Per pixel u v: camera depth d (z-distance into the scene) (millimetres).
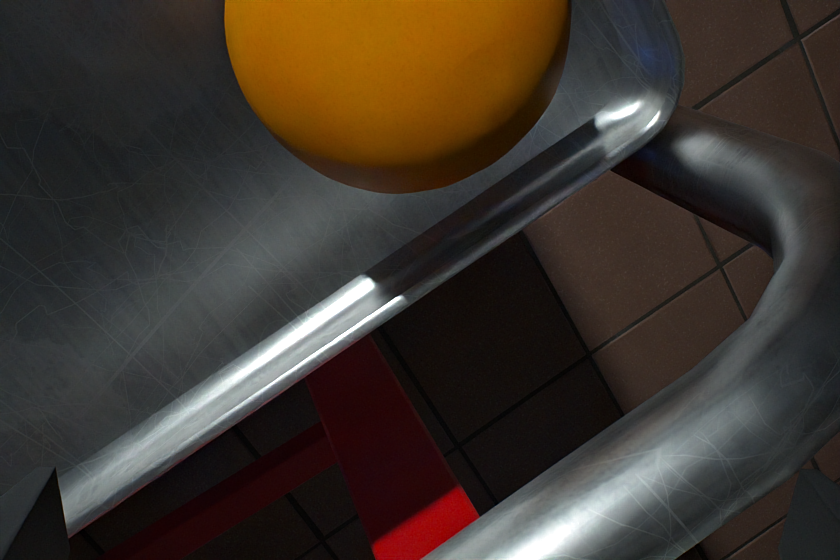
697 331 1332
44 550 88
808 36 1243
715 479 171
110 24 227
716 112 1239
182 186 243
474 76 180
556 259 1242
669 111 260
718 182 239
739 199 230
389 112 182
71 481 257
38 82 227
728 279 1323
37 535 86
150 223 243
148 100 235
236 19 192
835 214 199
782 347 177
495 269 1221
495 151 196
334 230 257
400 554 355
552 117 264
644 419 178
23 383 247
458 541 178
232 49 197
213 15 233
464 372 1254
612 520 170
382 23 175
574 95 264
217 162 243
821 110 1279
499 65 182
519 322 1254
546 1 187
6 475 253
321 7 176
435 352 1234
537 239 1226
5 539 81
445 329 1228
